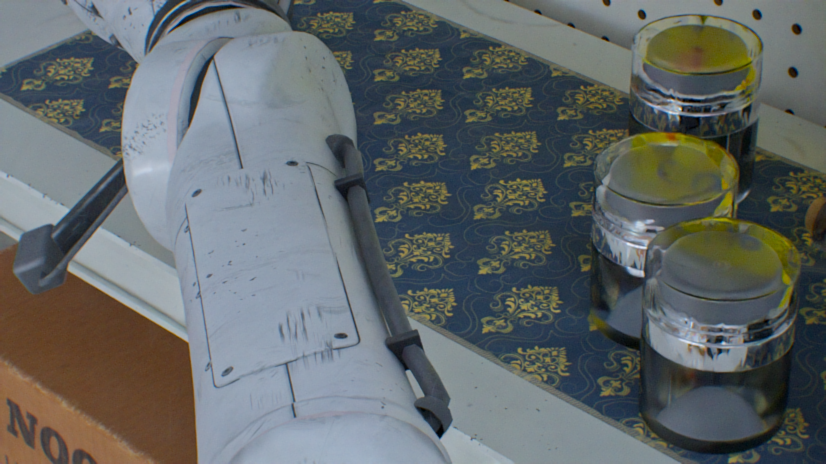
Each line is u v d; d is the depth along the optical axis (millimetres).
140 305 1012
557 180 1038
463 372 906
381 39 1169
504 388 896
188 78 815
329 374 622
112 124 1094
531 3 1225
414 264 977
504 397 891
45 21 1198
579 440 865
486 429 872
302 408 593
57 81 1135
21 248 910
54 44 1171
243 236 715
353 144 793
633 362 909
